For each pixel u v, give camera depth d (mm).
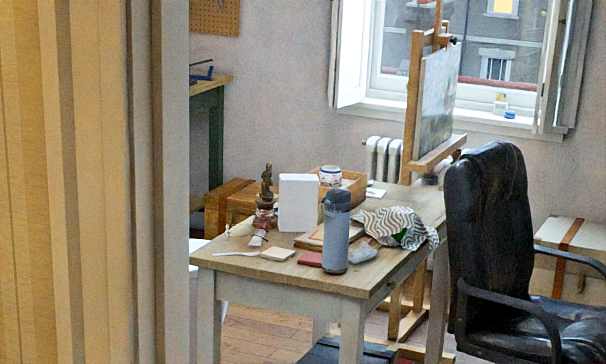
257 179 5965
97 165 1165
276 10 5562
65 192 1180
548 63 4891
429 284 5561
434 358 4473
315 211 3715
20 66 1174
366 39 5406
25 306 1297
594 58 5060
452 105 4698
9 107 1199
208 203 5590
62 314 1244
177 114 1202
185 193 1284
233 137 5925
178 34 1195
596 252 4803
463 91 5476
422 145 4394
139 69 1135
